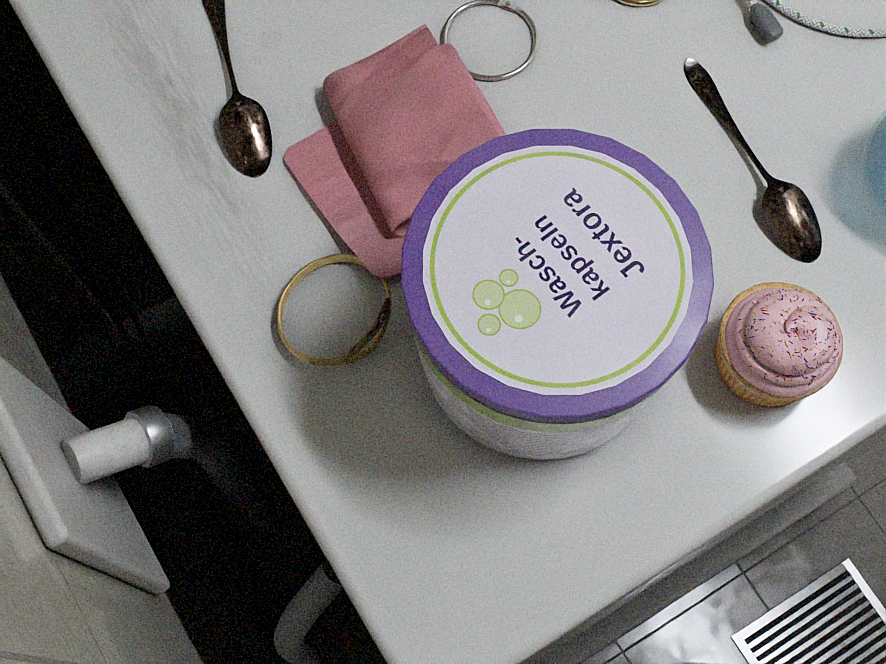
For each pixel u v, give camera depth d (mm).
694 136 633
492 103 640
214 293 604
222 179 626
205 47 654
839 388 585
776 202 606
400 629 547
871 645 1505
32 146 1591
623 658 1504
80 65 651
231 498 817
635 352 475
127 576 612
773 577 1537
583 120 637
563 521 563
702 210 618
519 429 500
